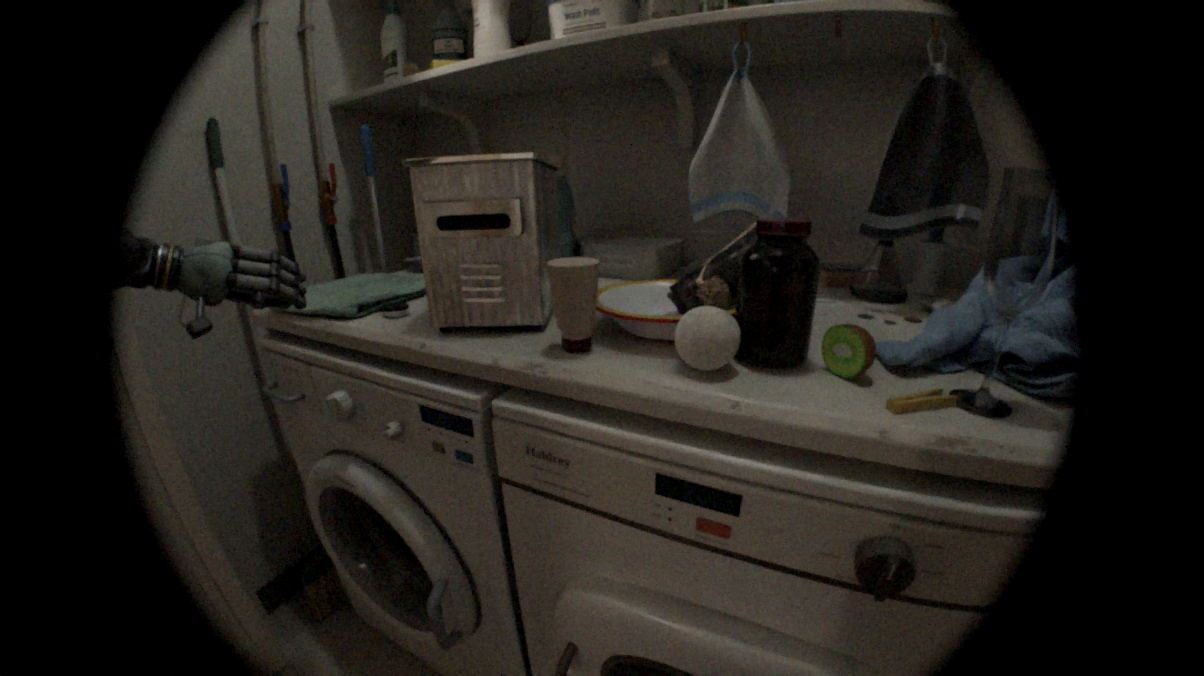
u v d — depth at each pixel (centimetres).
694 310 43.8
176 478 68.1
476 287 56.7
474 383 56.5
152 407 63.8
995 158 70.5
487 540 62.0
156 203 73.5
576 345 50.6
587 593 50.8
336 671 90.7
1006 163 69.7
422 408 57.7
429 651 89.8
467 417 54.1
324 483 73.7
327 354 68.2
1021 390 36.9
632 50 76.1
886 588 32.1
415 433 60.7
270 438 104.0
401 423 61.6
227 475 94.1
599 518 49.7
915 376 42.1
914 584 34.1
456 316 58.2
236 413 95.5
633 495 45.6
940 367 42.9
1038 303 41.9
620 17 75.5
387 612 82.4
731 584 44.0
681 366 46.7
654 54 73.9
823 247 89.4
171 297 79.7
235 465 95.9
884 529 34.1
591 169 109.9
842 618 39.1
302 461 86.1
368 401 64.1
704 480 40.9
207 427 89.3
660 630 46.2
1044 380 35.1
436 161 50.8
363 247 123.1
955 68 68.7
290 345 72.9
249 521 99.5
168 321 79.7
